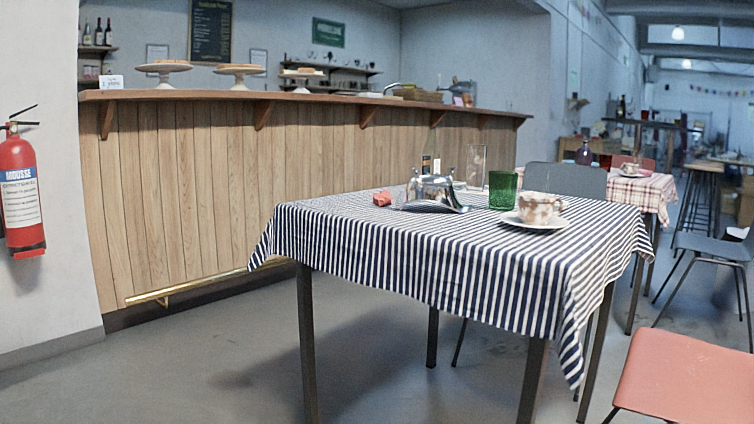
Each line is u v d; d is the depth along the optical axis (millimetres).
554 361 1759
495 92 5949
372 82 6461
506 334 2013
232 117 2180
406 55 6763
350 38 5952
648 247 1207
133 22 3652
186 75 4230
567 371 634
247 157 2298
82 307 1661
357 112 2892
